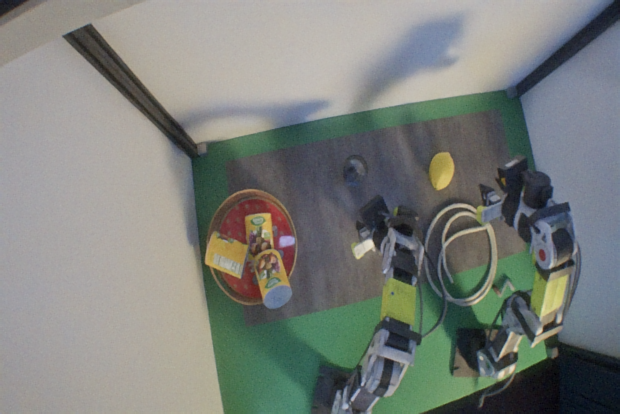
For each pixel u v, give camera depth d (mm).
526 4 570
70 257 362
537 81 915
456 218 982
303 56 661
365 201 985
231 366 927
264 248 884
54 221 339
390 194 988
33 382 257
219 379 921
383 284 958
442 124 1016
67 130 384
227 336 937
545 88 894
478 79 923
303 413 913
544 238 547
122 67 518
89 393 347
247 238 903
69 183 379
